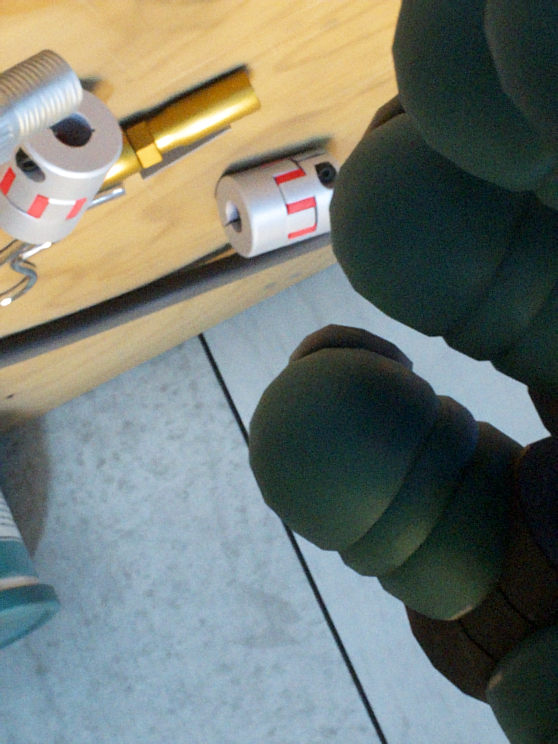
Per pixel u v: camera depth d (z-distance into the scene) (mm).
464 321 90
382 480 96
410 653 665
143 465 707
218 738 681
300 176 527
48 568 712
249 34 438
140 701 692
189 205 545
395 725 663
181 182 522
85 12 387
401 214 87
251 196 519
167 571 698
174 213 546
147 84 440
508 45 56
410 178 87
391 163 88
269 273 664
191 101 452
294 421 97
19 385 659
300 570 683
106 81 427
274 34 446
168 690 690
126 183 502
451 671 103
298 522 99
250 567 688
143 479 706
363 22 464
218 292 658
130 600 700
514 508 97
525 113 58
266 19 434
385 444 96
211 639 688
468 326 90
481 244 87
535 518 96
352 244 90
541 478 99
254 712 679
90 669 700
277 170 527
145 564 701
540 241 87
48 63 337
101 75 423
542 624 97
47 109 336
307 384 98
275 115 502
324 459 96
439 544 97
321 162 531
